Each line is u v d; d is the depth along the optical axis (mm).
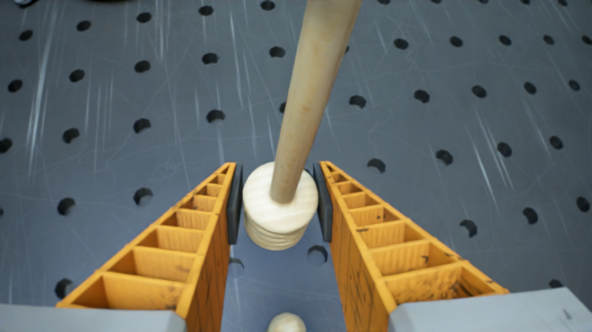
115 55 300
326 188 113
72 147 264
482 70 326
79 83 287
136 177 259
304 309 234
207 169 266
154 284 60
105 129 272
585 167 295
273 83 300
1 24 307
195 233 78
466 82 318
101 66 295
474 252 258
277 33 322
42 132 267
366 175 275
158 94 288
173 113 282
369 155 281
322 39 51
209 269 73
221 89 294
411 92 308
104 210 248
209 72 300
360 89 305
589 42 365
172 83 293
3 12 313
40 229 238
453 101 309
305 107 66
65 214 256
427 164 282
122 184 256
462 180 280
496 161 289
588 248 265
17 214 240
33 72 288
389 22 339
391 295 57
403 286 62
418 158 284
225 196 100
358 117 294
